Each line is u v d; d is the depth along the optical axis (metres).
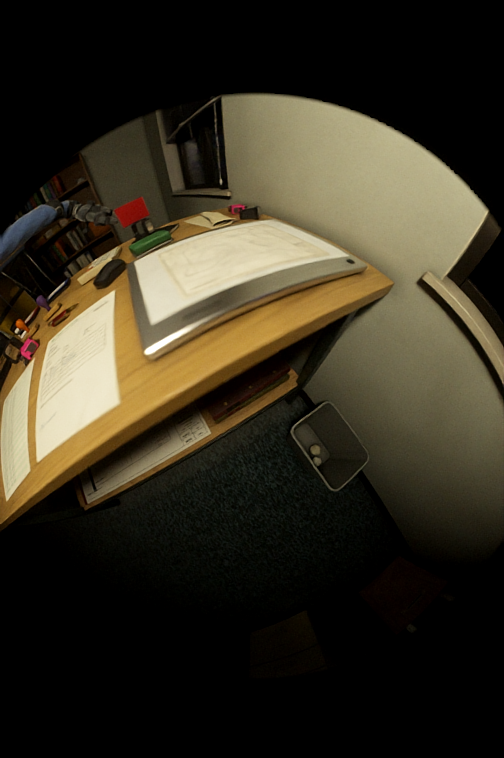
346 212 0.239
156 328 0.165
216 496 0.861
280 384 0.786
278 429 1.018
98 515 0.736
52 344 0.200
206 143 0.350
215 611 0.508
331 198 0.236
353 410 0.661
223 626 0.439
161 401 0.156
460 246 0.094
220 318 0.176
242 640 0.366
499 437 0.124
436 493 0.341
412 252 0.186
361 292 0.223
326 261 0.224
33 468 0.109
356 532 0.734
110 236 1.096
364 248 0.272
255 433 1.010
